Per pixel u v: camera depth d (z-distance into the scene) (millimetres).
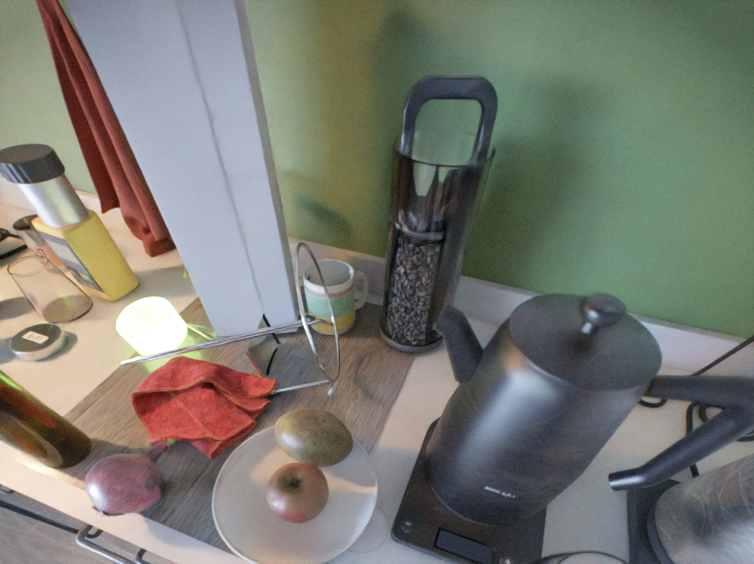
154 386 418
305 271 477
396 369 495
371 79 384
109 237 526
